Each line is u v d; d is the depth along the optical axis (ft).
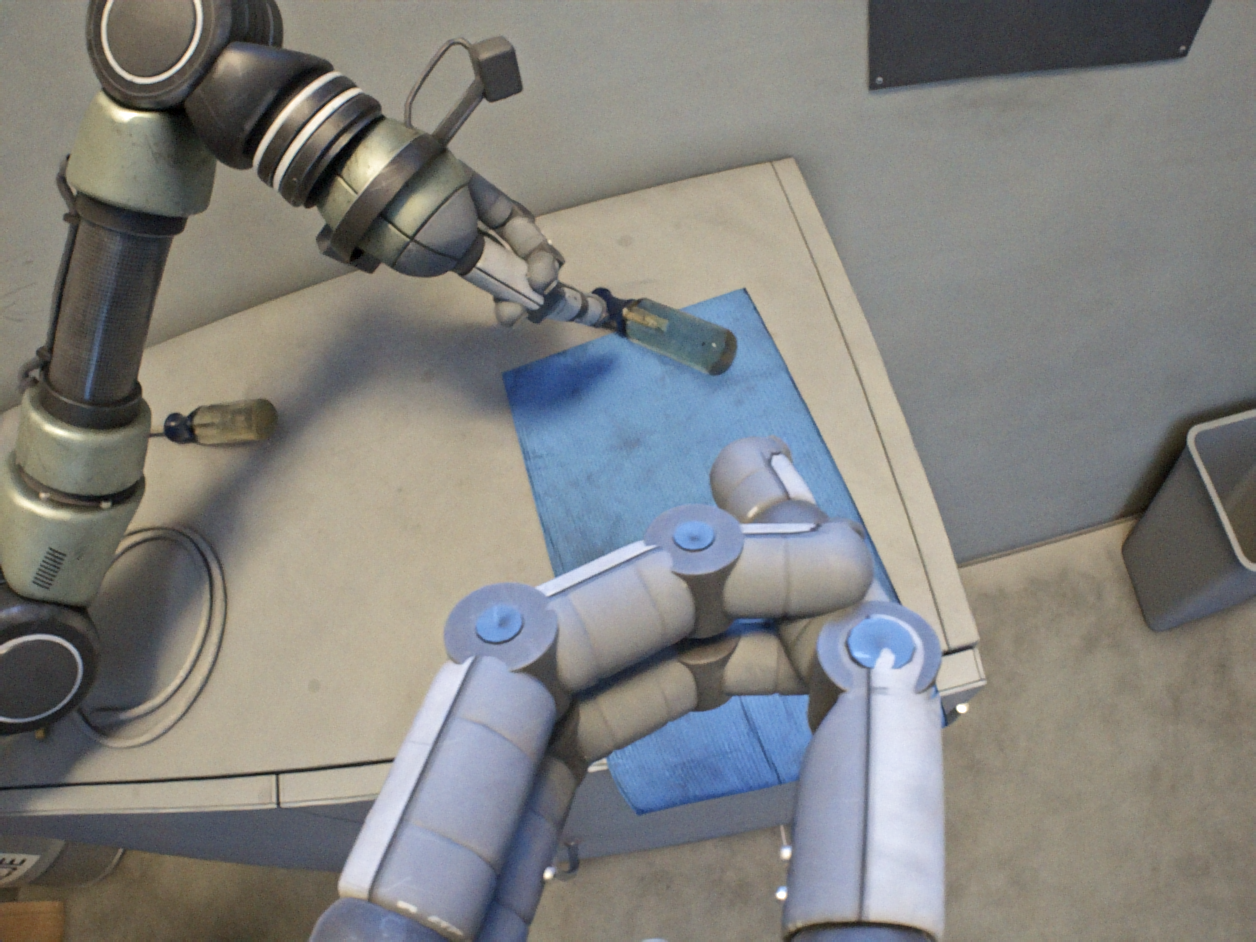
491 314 1.766
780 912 3.976
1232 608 4.098
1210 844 3.519
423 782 0.309
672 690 0.441
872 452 1.418
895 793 0.318
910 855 0.297
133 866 4.772
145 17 0.811
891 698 0.356
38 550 1.084
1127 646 4.193
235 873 4.640
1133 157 1.879
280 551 1.585
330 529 1.584
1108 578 4.416
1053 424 3.261
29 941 4.358
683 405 1.538
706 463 1.469
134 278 1.030
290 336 1.886
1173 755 3.814
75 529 1.112
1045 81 1.646
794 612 0.408
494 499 1.535
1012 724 4.171
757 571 0.401
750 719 1.231
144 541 1.686
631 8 1.429
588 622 0.380
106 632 1.589
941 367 2.744
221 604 1.533
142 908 4.604
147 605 1.598
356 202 0.967
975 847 3.897
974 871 3.833
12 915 4.320
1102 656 4.209
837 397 1.486
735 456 0.520
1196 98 1.683
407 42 1.416
